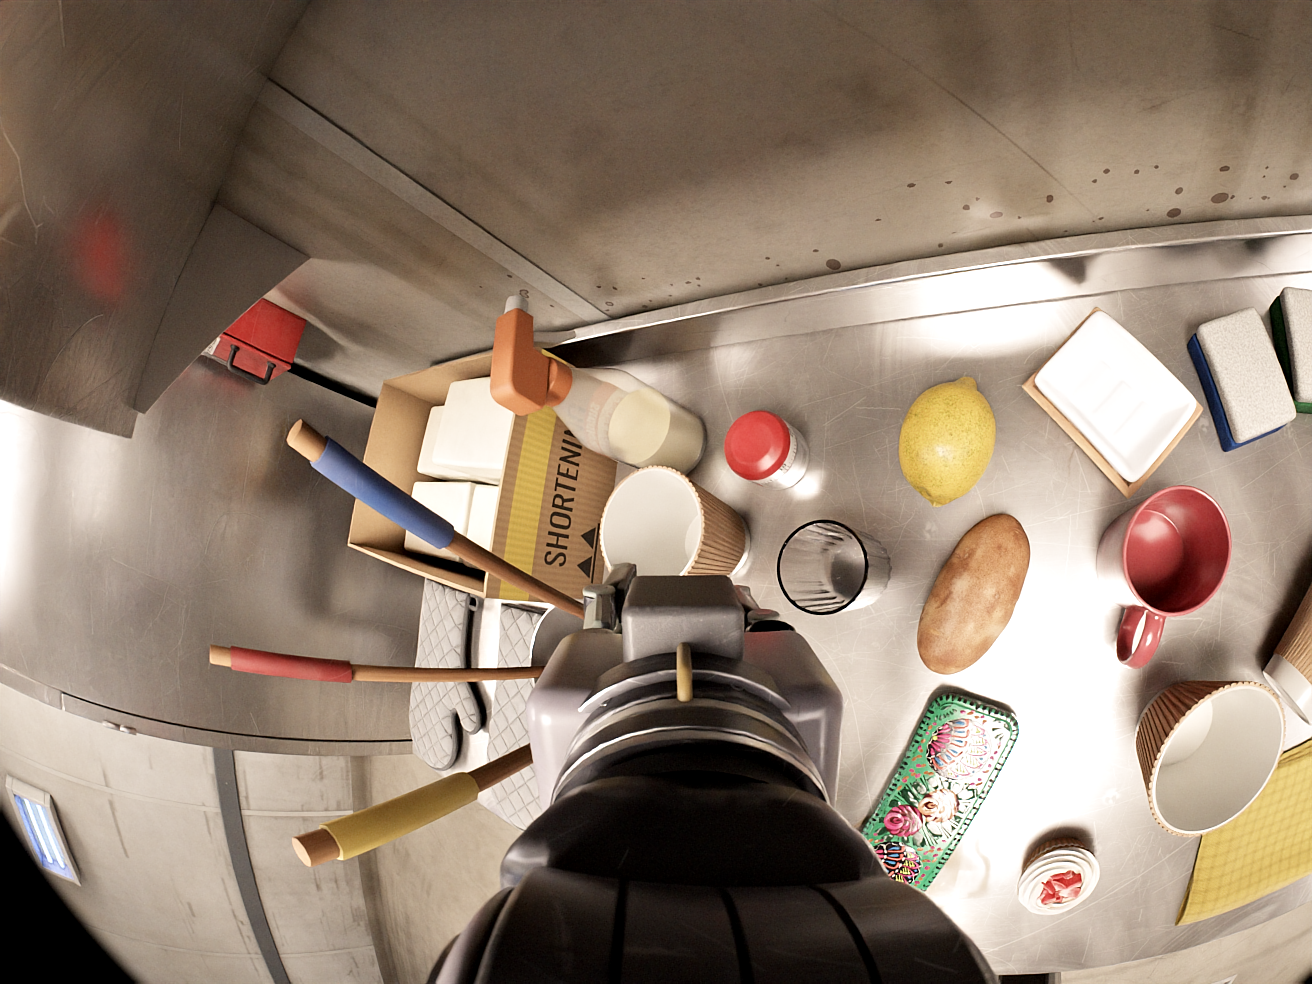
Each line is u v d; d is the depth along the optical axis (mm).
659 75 273
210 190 276
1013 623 333
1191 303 328
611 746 86
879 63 248
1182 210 287
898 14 216
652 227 418
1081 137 260
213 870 791
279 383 796
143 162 83
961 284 405
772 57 255
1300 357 227
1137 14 166
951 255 395
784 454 428
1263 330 253
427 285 532
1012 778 281
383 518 636
